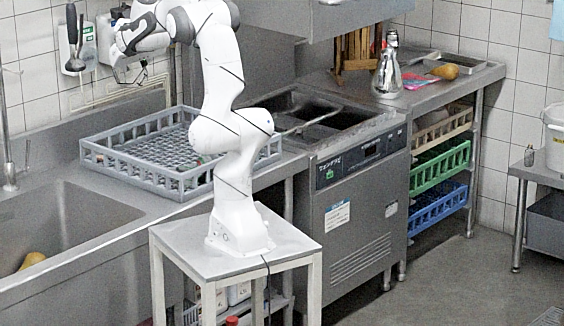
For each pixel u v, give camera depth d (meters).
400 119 4.347
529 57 4.822
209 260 3.095
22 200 3.634
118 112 4.008
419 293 4.634
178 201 3.551
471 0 4.928
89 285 3.224
